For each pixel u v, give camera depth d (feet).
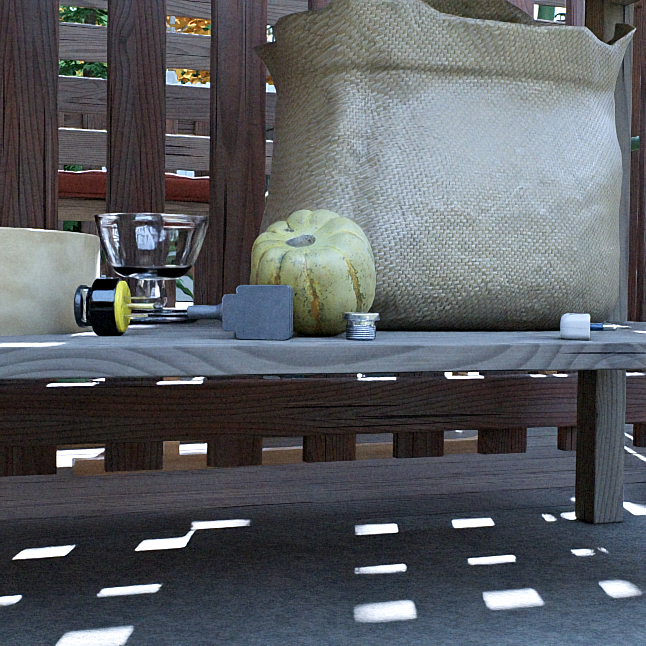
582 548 4.053
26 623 3.075
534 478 5.546
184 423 4.379
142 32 4.405
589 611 3.258
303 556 3.882
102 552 3.902
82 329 2.801
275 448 5.930
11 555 3.841
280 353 2.332
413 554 3.931
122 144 4.392
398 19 3.030
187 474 5.536
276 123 3.322
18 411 4.156
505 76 3.145
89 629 3.029
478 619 3.166
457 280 3.055
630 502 4.946
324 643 2.936
